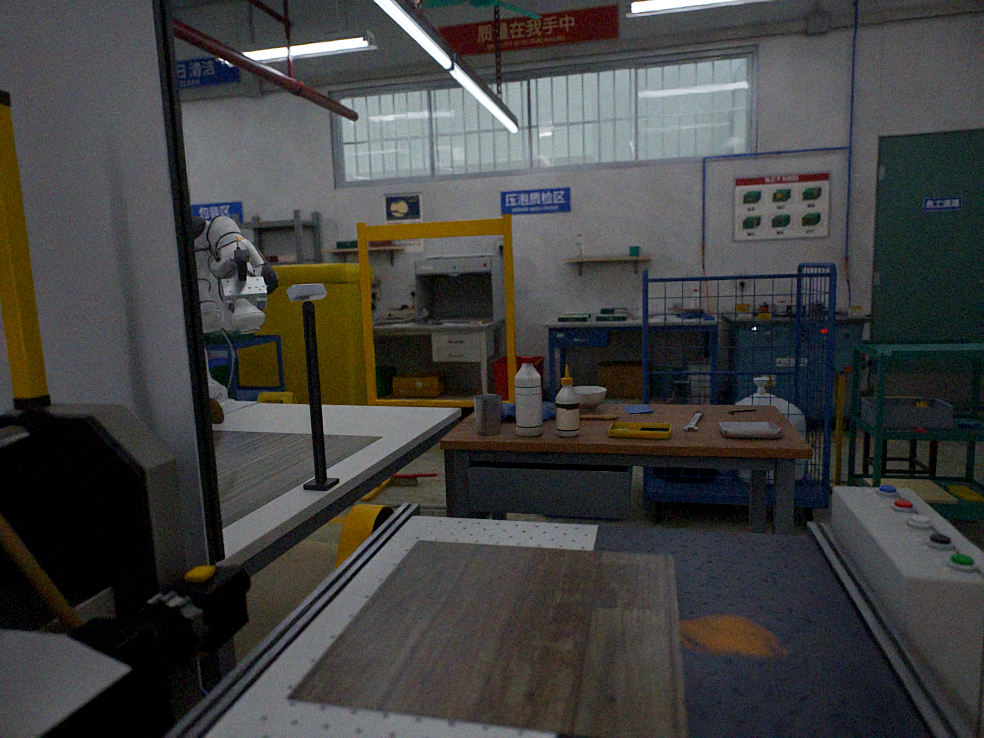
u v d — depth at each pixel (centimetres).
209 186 639.9
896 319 519.2
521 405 170.5
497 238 582.7
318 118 604.6
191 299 108.4
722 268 543.6
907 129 499.1
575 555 99.9
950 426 288.2
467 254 567.5
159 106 101.2
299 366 466.0
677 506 341.3
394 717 65.3
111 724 72.0
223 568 91.9
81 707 72.7
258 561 126.5
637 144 549.2
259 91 606.6
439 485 389.4
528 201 571.3
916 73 492.5
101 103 104.1
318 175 612.6
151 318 107.4
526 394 169.5
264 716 66.2
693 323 482.2
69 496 89.7
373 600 88.5
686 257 548.8
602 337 502.2
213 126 629.7
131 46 101.1
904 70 494.0
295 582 220.9
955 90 488.4
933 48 487.8
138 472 86.9
